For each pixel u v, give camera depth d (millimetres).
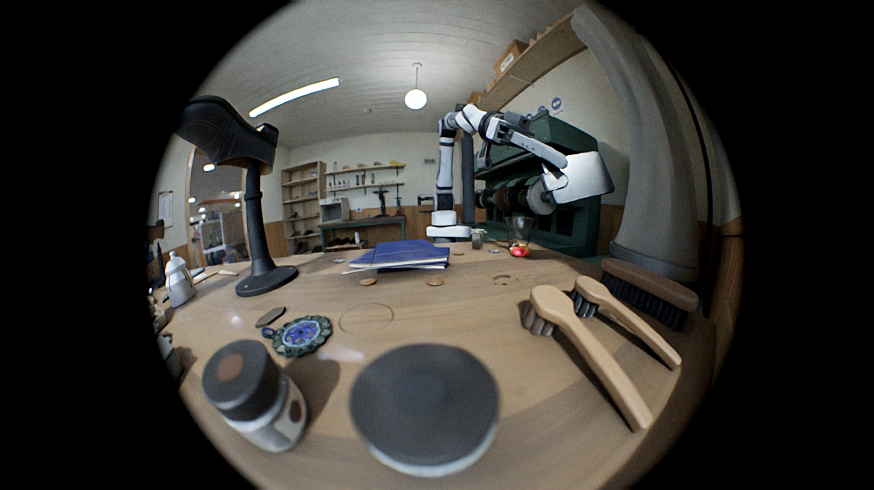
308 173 2409
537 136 617
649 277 120
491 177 1566
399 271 299
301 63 521
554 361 102
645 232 258
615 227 640
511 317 163
